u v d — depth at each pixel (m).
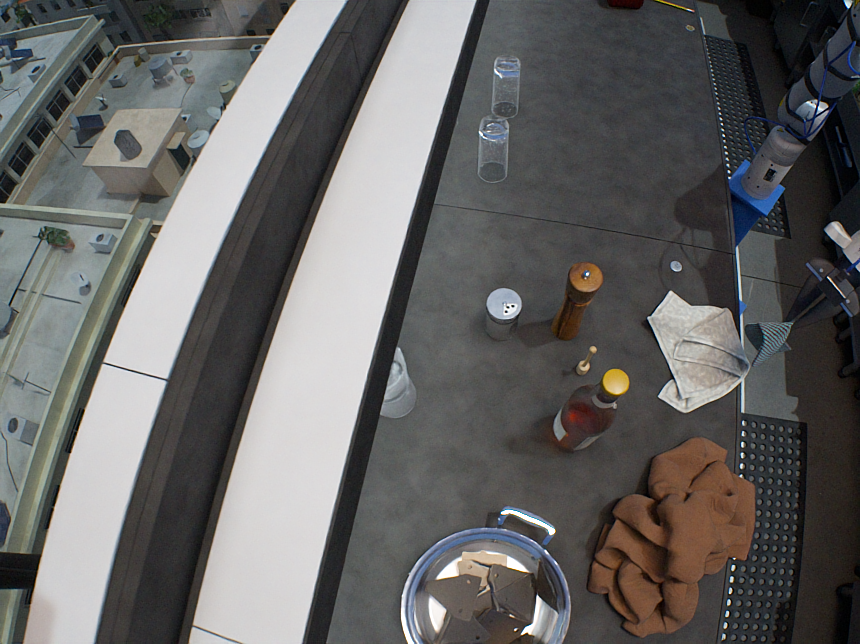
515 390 0.930
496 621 0.744
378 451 0.898
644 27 1.345
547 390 0.926
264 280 0.617
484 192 1.110
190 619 0.503
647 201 1.082
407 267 0.713
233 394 0.581
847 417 1.719
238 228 0.575
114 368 0.505
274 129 0.631
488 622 0.741
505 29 1.351
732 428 0.873
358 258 0.673
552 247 1.046
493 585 0.765
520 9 1.393
